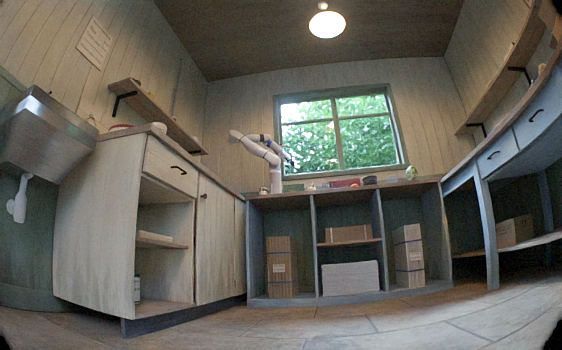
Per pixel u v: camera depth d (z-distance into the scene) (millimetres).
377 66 2868
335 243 1914
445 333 719
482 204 1326
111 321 1034
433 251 2005
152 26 2033
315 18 2107
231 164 2804
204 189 1576
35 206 937
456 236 2132
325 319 1323
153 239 1152
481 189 1339
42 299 837
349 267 1881
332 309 1611
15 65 780
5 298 588
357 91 2857
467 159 1463
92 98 1386
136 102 1715
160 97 2175
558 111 601
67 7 1068
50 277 939
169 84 2332
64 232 1006
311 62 2978
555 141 788
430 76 2704
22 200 762
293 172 3816
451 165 2352
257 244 2263
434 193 1969
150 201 1452
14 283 692
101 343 685
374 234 2175
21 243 807
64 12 1054
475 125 2164
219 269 1641
